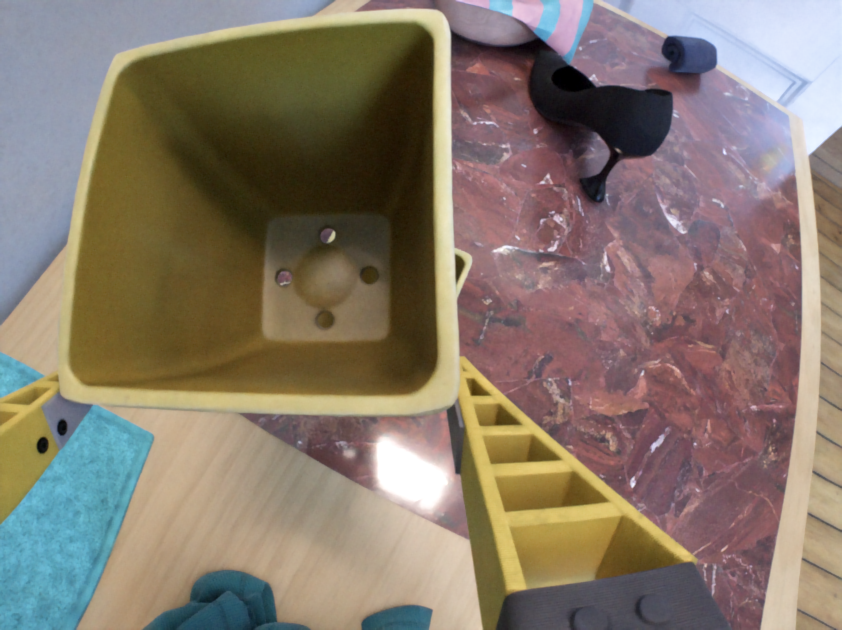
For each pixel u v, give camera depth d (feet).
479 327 1.232
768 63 2.330
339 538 0.973
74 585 0.803
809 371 1.350
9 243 1.043
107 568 0.843
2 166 0.932
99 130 0.294
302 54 0.334
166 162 0.395
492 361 1.197
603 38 1.987
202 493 0.963
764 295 1.446
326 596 0.912
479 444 0.256
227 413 1.051
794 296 1.475
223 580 0.838
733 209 1.604
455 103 1.588
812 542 3.598
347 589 0.926
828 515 3.740
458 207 1.387
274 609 0.873
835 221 5.778
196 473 0.979
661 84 1.894
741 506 1.110
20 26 0.832
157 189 0.383
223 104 0.387
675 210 1.534
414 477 1.049
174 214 0.415
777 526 1.094
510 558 0.175
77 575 0.812
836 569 3.512
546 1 1.594
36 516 0.845
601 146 1.609
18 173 0.980
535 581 0.216
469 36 1.700
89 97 1.079
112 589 0.826
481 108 1.595
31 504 0.853
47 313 1.066
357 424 1.083
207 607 0.747
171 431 1.009
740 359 1.314
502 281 1.300
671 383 1.243
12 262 1.078
